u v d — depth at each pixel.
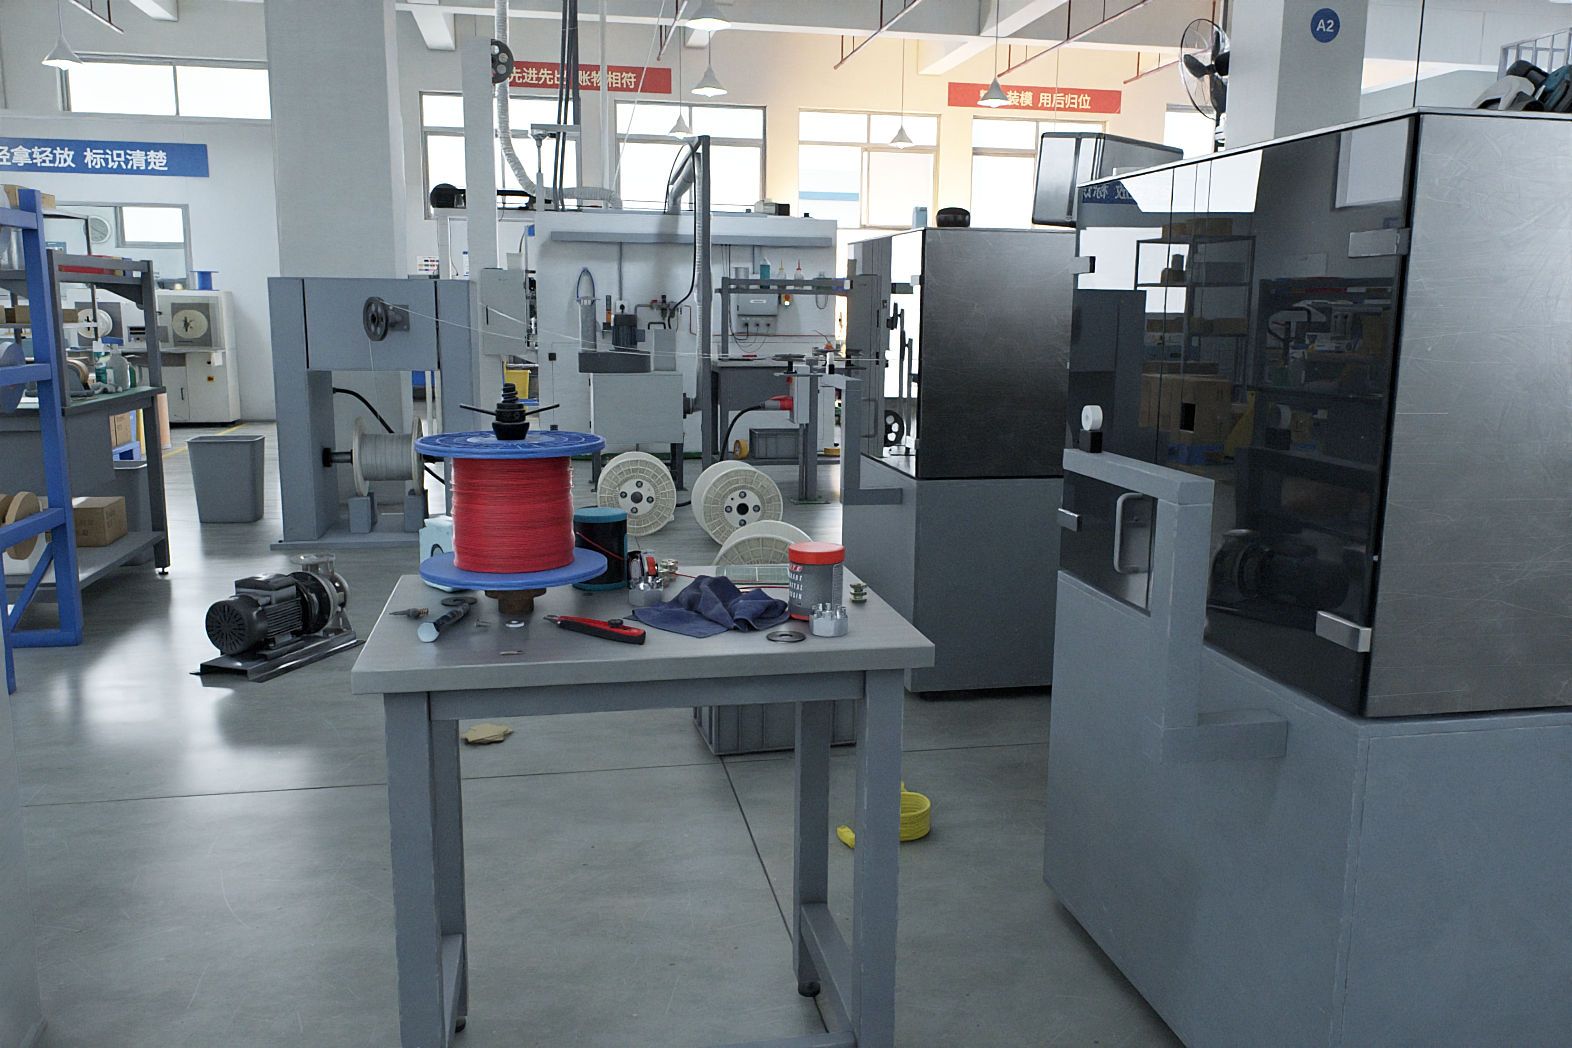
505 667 1.449
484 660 1.460
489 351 8.832
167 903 2.403
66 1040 1.955
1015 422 3.565
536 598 1.771
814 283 7.739
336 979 2.139
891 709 1.588
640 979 2.150
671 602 1.703
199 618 4.564
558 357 9.164
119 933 2.287
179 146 11.489
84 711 3.518
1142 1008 2.078
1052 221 3.515
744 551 4.181
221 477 6.485
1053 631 3.705
